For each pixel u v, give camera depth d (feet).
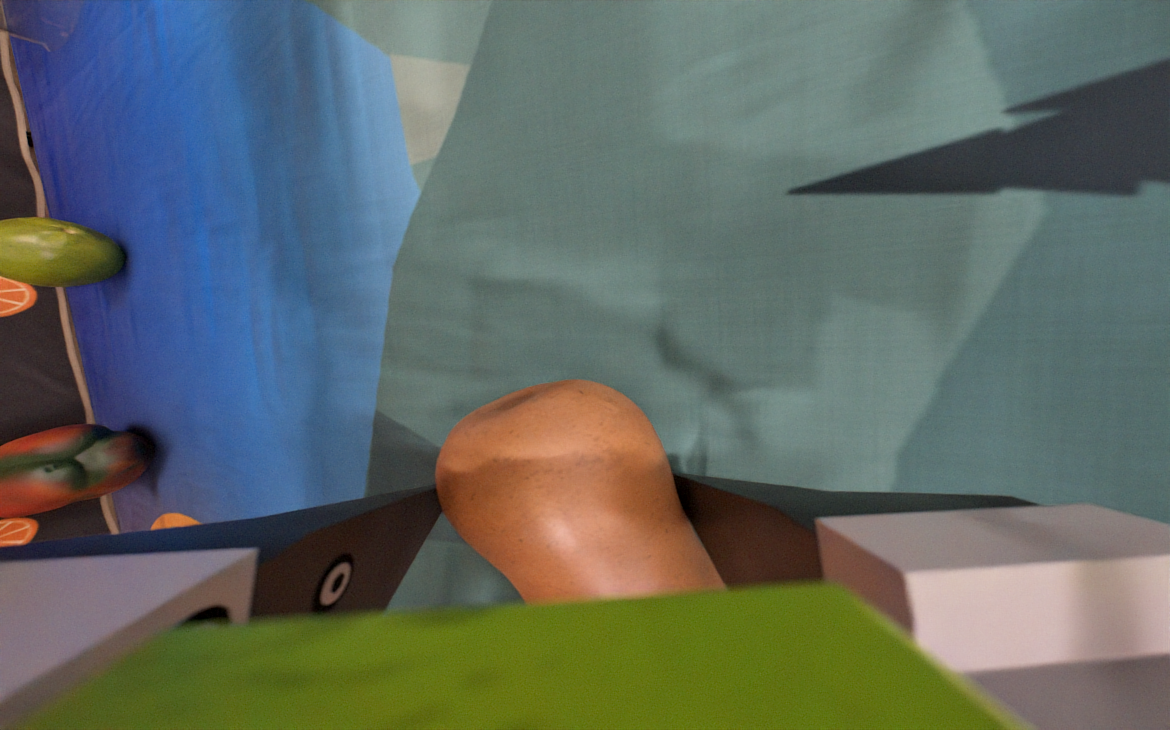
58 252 0.707
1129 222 0.218
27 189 0.989
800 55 0.274
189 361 0.768
